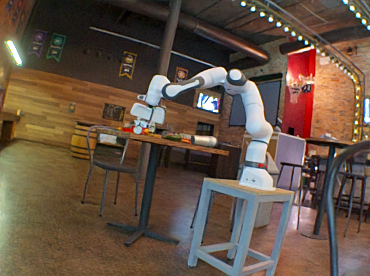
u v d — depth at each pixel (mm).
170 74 11207
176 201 3568
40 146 7186
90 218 2069
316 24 7734
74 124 9354
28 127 8496
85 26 9381
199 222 1500
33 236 1375
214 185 1467
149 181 1945
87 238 1623
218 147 8214
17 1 5786
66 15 8970
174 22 5340
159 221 2441
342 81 8364
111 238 1739
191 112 11711
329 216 584
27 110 8458
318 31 8276
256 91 1548
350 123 7873
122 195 3281
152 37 10757
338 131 8274
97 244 1568
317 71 9462
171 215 2756
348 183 4840
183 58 11481
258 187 1371
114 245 1625
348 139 7854
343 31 6135
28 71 8401
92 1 8947
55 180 3192
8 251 1068
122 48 10163
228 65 11649
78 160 5993
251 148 1483
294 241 2296
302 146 7739
